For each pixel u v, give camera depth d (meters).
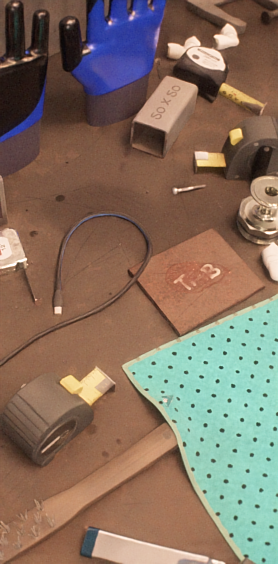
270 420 0.628
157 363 0.661
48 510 0.545
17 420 0.547
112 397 0.638
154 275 0.720
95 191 0.803
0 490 0.573
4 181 0.805
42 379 0.565
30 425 0.541
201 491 0.580
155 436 0.594
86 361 0.660
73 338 0.676
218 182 0.824
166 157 0.846
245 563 0.506
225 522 0.563
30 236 0.754
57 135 0.861
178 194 0.807
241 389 0.648
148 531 0.557
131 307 0.703
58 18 1.057
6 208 0.778
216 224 0.781
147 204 0.794
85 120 0.883
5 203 0.736
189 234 0.769
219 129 0.887
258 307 0.709
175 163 0.840
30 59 0.710
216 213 0.792
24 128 0.772
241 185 0.824
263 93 0.945
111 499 0.574
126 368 0.656
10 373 0.647
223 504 0.574
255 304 0.711
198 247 0.748
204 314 0.693
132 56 0.813
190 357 0.667
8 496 0.570
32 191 0.797
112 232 0.764
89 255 0.742
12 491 0.573
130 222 0.775
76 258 0.739
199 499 0.578
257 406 0.637
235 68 0.980
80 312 0.695
